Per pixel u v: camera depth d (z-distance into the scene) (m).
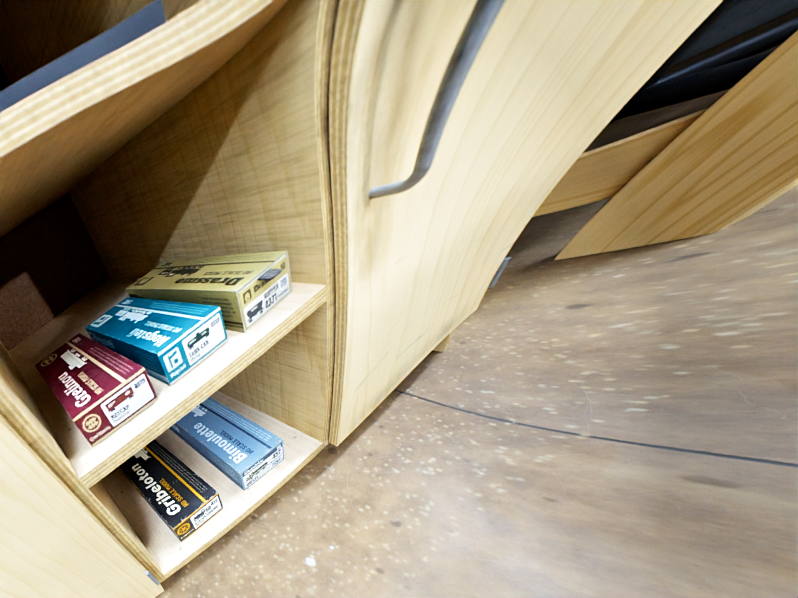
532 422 0.356
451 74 0.158
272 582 0.420
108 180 0.482
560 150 0.290
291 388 0.427
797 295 0.353
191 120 0.278
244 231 0.325
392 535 0.364
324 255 0.258
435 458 0.392
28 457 0.220
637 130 0.642
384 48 0.166
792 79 0.379
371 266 0.264
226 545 0.502
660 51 0.266
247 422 0.479
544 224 0.572
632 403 0.331
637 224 0.450
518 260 0.540
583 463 0.312
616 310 0.405
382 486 0.416
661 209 0.437
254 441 0.446
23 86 0.180
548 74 0.230
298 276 0.301
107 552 0.314
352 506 0.425
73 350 0.392
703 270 0.402
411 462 0.410
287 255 0.273
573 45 0.224
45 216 0.643
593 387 0.354
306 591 0.384
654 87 0.584
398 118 0.195
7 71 0.474
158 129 0.321
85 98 0.142
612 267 0.451
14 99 0.183
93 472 0.275
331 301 0.290
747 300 0.364
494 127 0.237
